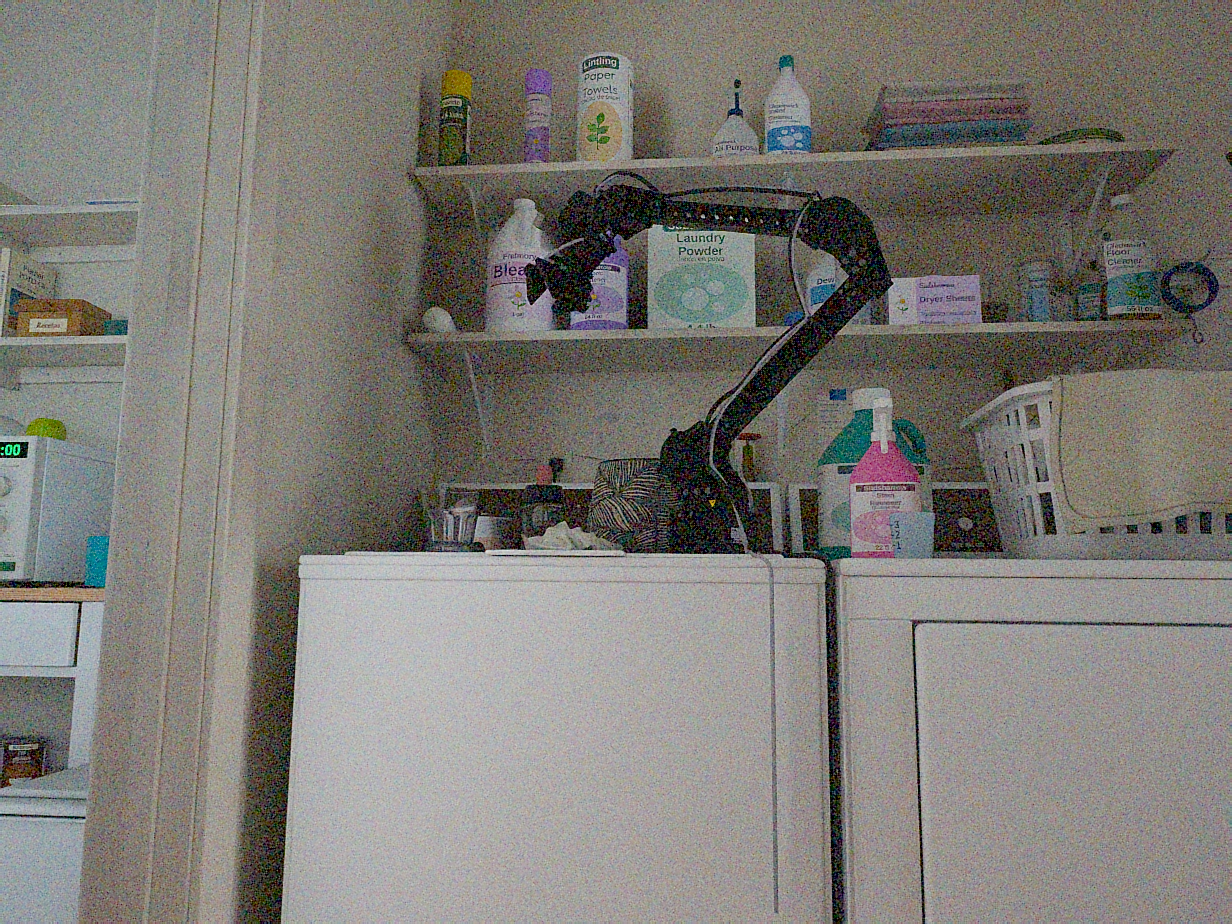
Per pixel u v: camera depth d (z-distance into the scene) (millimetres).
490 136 2132
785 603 1128
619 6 2146
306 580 1192
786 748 1104
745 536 1250
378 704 1159
